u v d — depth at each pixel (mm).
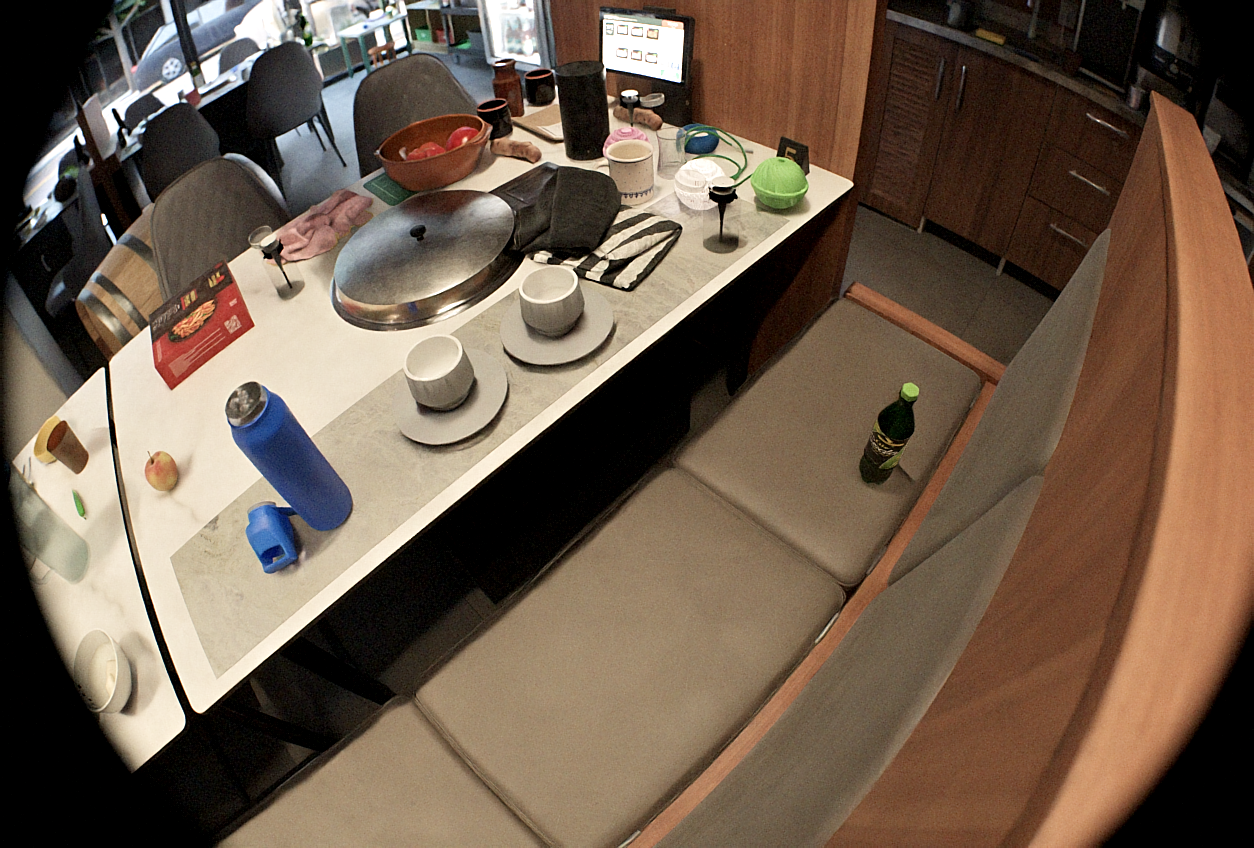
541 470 1110
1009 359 1725
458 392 684
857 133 1011
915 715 317
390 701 727
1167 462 163
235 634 514
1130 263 445
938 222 2080
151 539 589
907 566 719
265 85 2217
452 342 702
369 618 1244
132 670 451
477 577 1125
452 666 767
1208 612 117
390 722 698
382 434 713
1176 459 161
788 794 374
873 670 481
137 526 601
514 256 938
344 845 549
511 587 1256
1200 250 261
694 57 1161
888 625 560
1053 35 1625
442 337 703
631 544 903
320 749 828
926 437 1008
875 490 942
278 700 1067
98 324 1456
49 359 1389
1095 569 198
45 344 1410
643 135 1078
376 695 1020
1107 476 254
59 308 1663
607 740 697
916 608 508
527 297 740
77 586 514
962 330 1821
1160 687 106
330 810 584
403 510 637
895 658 442
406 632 1225
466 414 708
